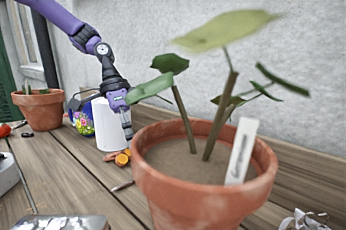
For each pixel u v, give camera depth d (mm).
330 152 260
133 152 169
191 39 117
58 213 269
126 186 337
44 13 285
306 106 266
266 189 141
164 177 133
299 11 245
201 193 124
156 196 143
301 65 258
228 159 222
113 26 556
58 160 413
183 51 95
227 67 336
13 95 511
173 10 387
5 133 516
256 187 130
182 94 429
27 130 580
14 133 552
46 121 571
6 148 458
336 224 254
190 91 410
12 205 280
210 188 123
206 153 207
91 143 509
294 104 276
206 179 179
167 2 393
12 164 318
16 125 597
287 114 286
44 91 554
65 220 183
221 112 167
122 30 530
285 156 279
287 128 291
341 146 250
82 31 319
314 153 252
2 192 296
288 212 293
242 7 293
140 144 222
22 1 266
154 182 139
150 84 225
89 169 386
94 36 329
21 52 1742
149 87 220
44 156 427
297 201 284
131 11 482
